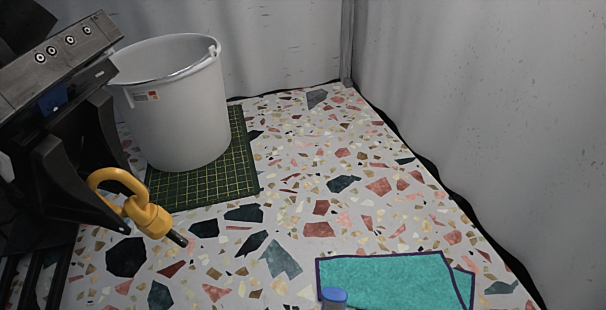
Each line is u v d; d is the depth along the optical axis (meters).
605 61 0.327
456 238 0.617
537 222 0.502
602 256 0.369
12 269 0.586
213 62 0.716
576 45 0.364
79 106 0.219
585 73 0.360
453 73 0.643
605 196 0.367
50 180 0.210
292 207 0.707
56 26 0.795
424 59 0.708
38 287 0.565
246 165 0.825
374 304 0.515
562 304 0.445
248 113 1.032
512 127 0.522
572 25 0.364
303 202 0.717
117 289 0.566
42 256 0.615
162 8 0.867
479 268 0.561
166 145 0.746
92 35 0.200
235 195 0.743
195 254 0.624
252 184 0.768
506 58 0.493
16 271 0.592
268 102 1.081
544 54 0.426
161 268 0.601
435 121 0.736
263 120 0.994
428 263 0.572
